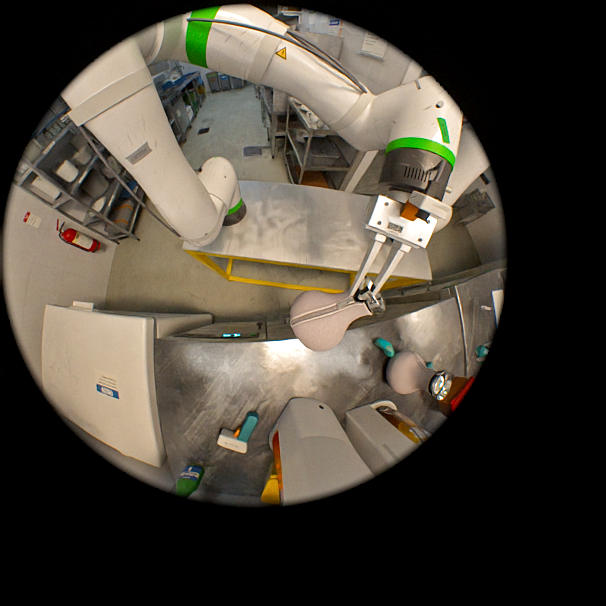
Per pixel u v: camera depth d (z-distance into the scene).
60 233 0.857
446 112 0.071
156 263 1.529
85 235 1.111
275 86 0.179
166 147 0.169
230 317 1.284
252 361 0.421
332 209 0.609
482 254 1.074
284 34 0.097
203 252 0.600
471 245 1.233
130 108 0.099
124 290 1.447
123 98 0.086
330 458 0.140
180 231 0.325
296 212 0.615
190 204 0.266
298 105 1.043
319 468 0.123
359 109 0.167
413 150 0.116
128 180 1.834
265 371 0.407
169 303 1.365
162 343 0.454
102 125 0.096
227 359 0.428
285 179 1.793
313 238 0.568
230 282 1.396
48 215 0.769
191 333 0.617
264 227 0.601
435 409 0.247
